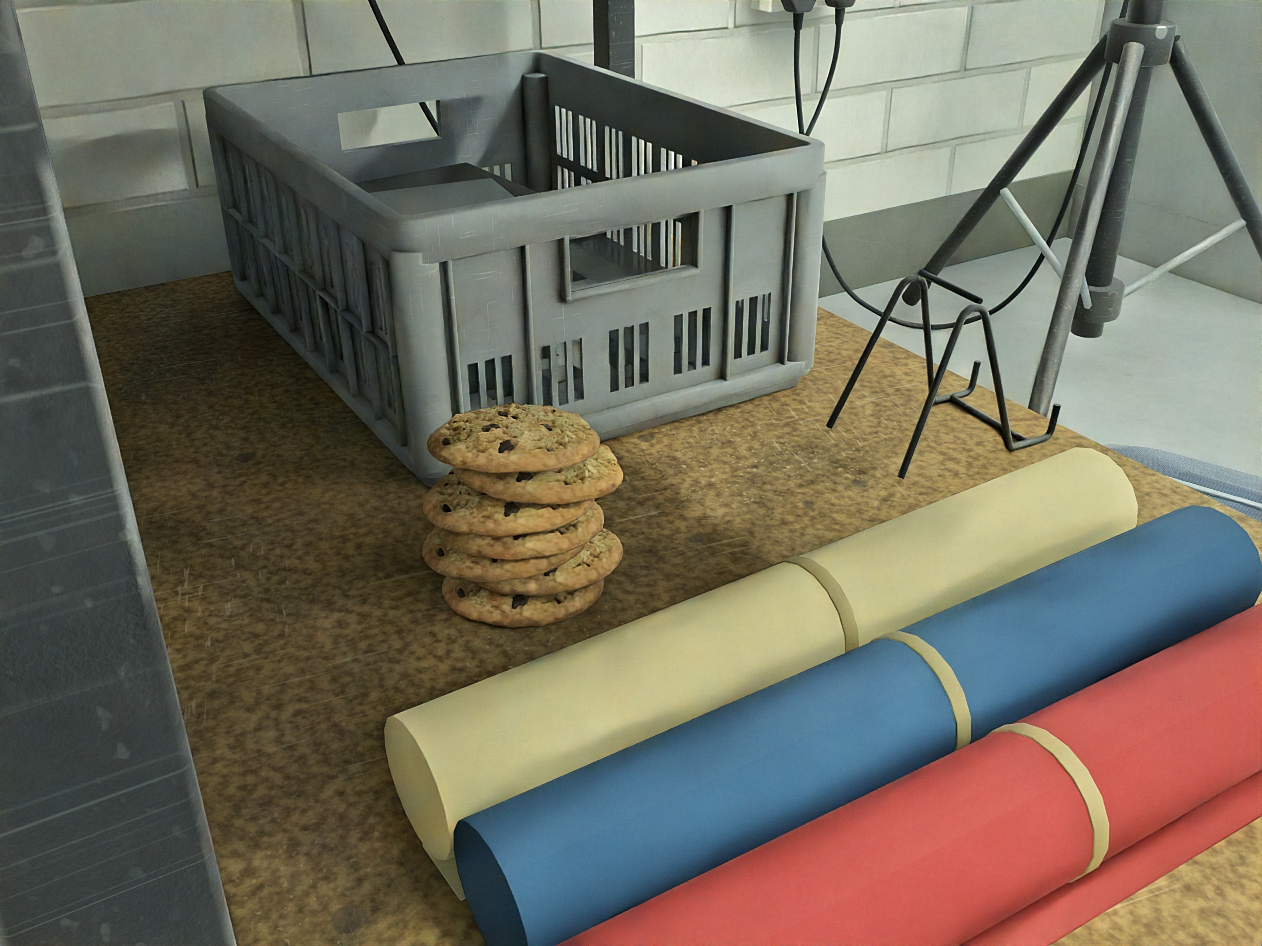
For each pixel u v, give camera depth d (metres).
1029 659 0.524
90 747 0.164
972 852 0.427
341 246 0.773
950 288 0.757
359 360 0.804
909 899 0.412
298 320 0.908
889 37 1.493
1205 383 1.371
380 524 0.721
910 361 0.917
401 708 0.577
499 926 0.435
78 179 1.090
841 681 0.496
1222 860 0.493
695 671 0.518
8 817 0.162
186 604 0.652
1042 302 1.586
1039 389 1.157
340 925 0.468
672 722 0.512
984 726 0.513
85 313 0.142
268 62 1.132
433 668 0.603
